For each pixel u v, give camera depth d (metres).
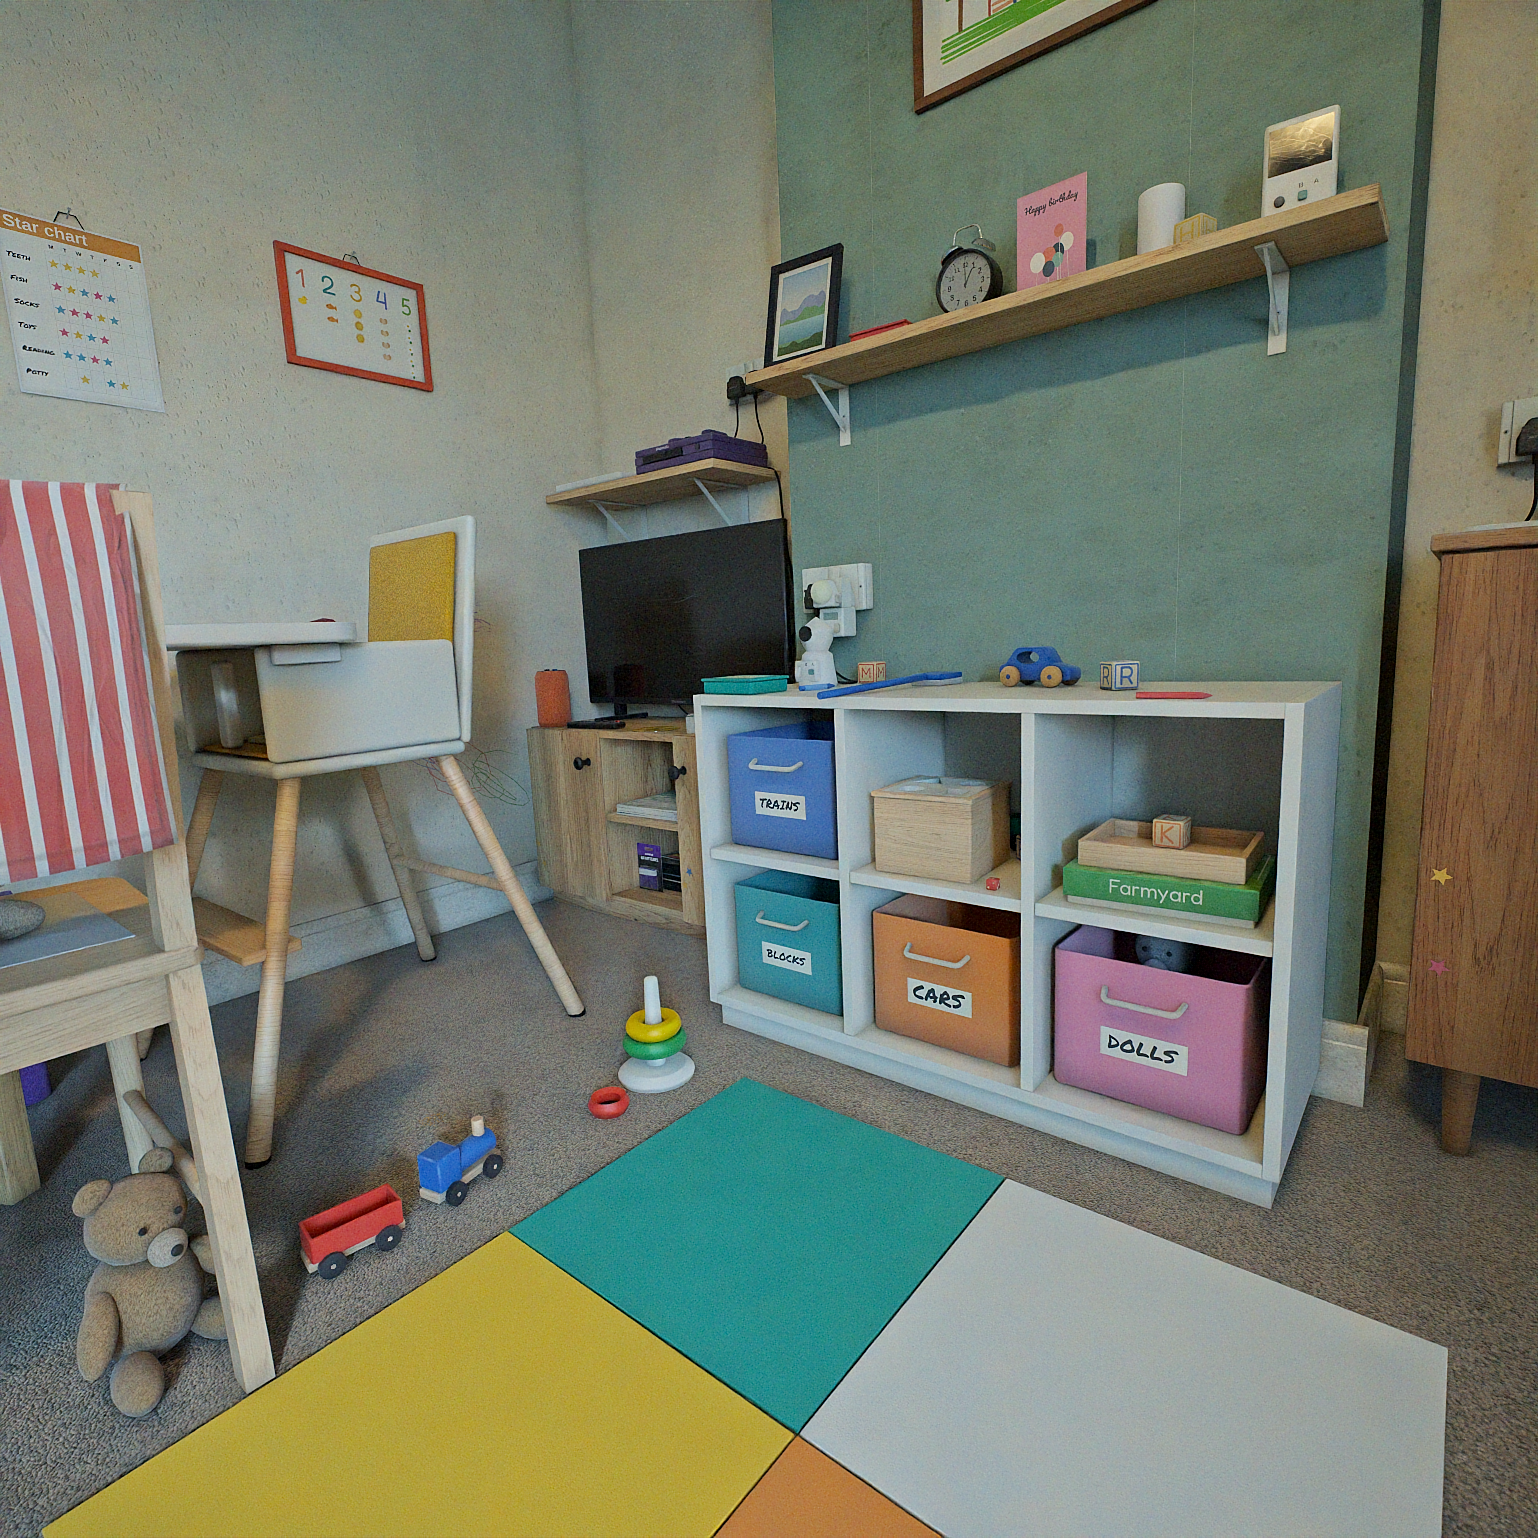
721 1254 0.996
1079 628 1.410
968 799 1.228
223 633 1.175
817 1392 0.809
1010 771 1.493
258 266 1.785
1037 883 1.159
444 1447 0.770
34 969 0.765
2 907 0.831
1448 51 1.247
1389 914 1.446
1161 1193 1.075
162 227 1.653
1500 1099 1.247
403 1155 1.229
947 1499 0.704
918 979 1.341
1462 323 1.280
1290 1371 0.809
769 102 1.978
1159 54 1.220
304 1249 1.002
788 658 1.971
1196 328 1.241
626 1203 1.094
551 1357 0.862
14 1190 1.152
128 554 0.702
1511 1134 1.163
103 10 1.564
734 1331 0.885
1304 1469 0.716
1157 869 1.090
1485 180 1.242
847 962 1.370
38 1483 0.759
